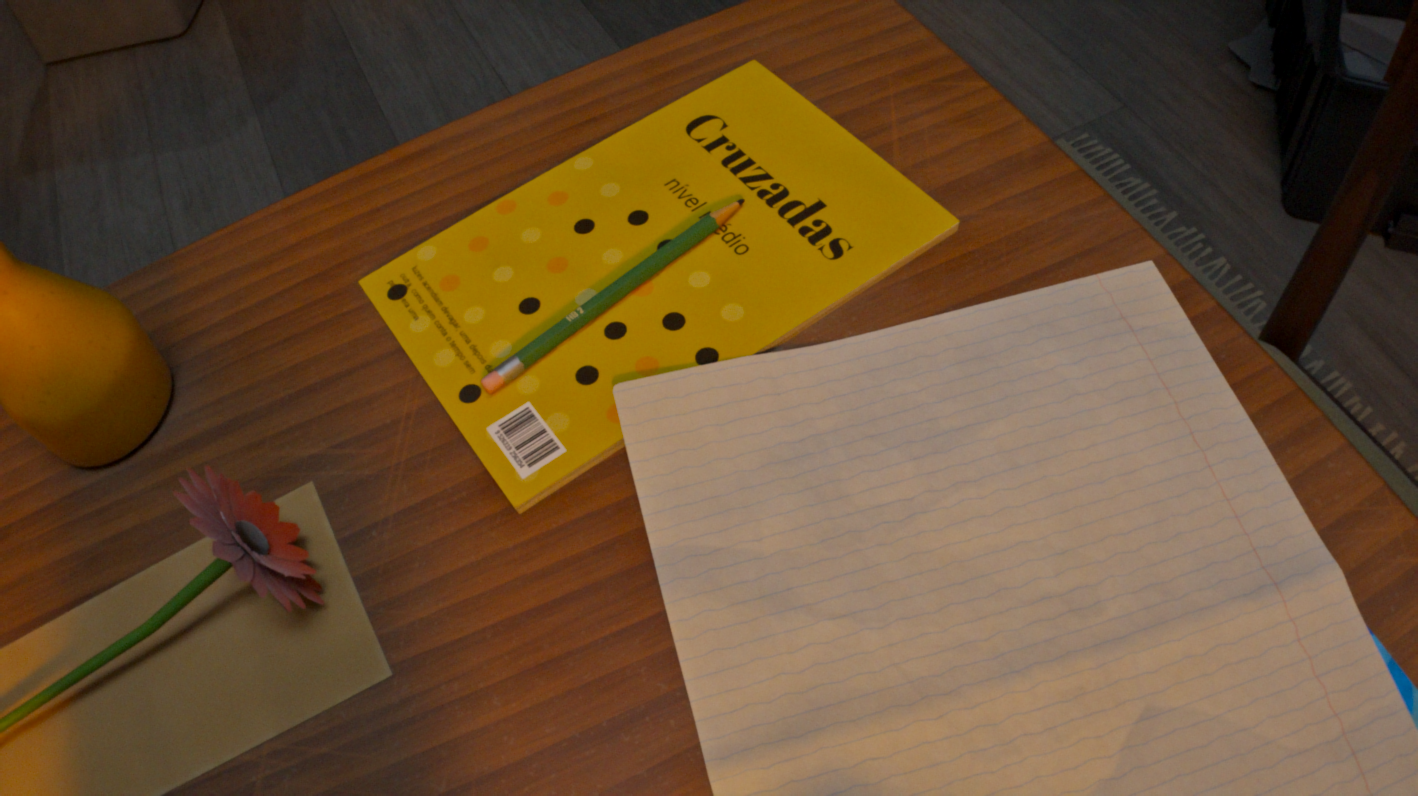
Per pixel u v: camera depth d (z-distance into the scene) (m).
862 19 0.510
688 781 0.322
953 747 0.315
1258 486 0.350
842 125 0.470
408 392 0.414
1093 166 1.441
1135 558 0.341
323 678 0.351
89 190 1.663
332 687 0.349
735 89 0.481
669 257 0.423
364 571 0.373
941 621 0.338
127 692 0.354
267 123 1.690
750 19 0.518
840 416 0.387
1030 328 0.398
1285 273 1.313
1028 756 0.311
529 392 0.400
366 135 1.638
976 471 0.366
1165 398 0.373
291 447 0.405
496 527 0.377
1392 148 0.574
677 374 0.395
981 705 0.319
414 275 0.439
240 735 0.342
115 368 0.383
